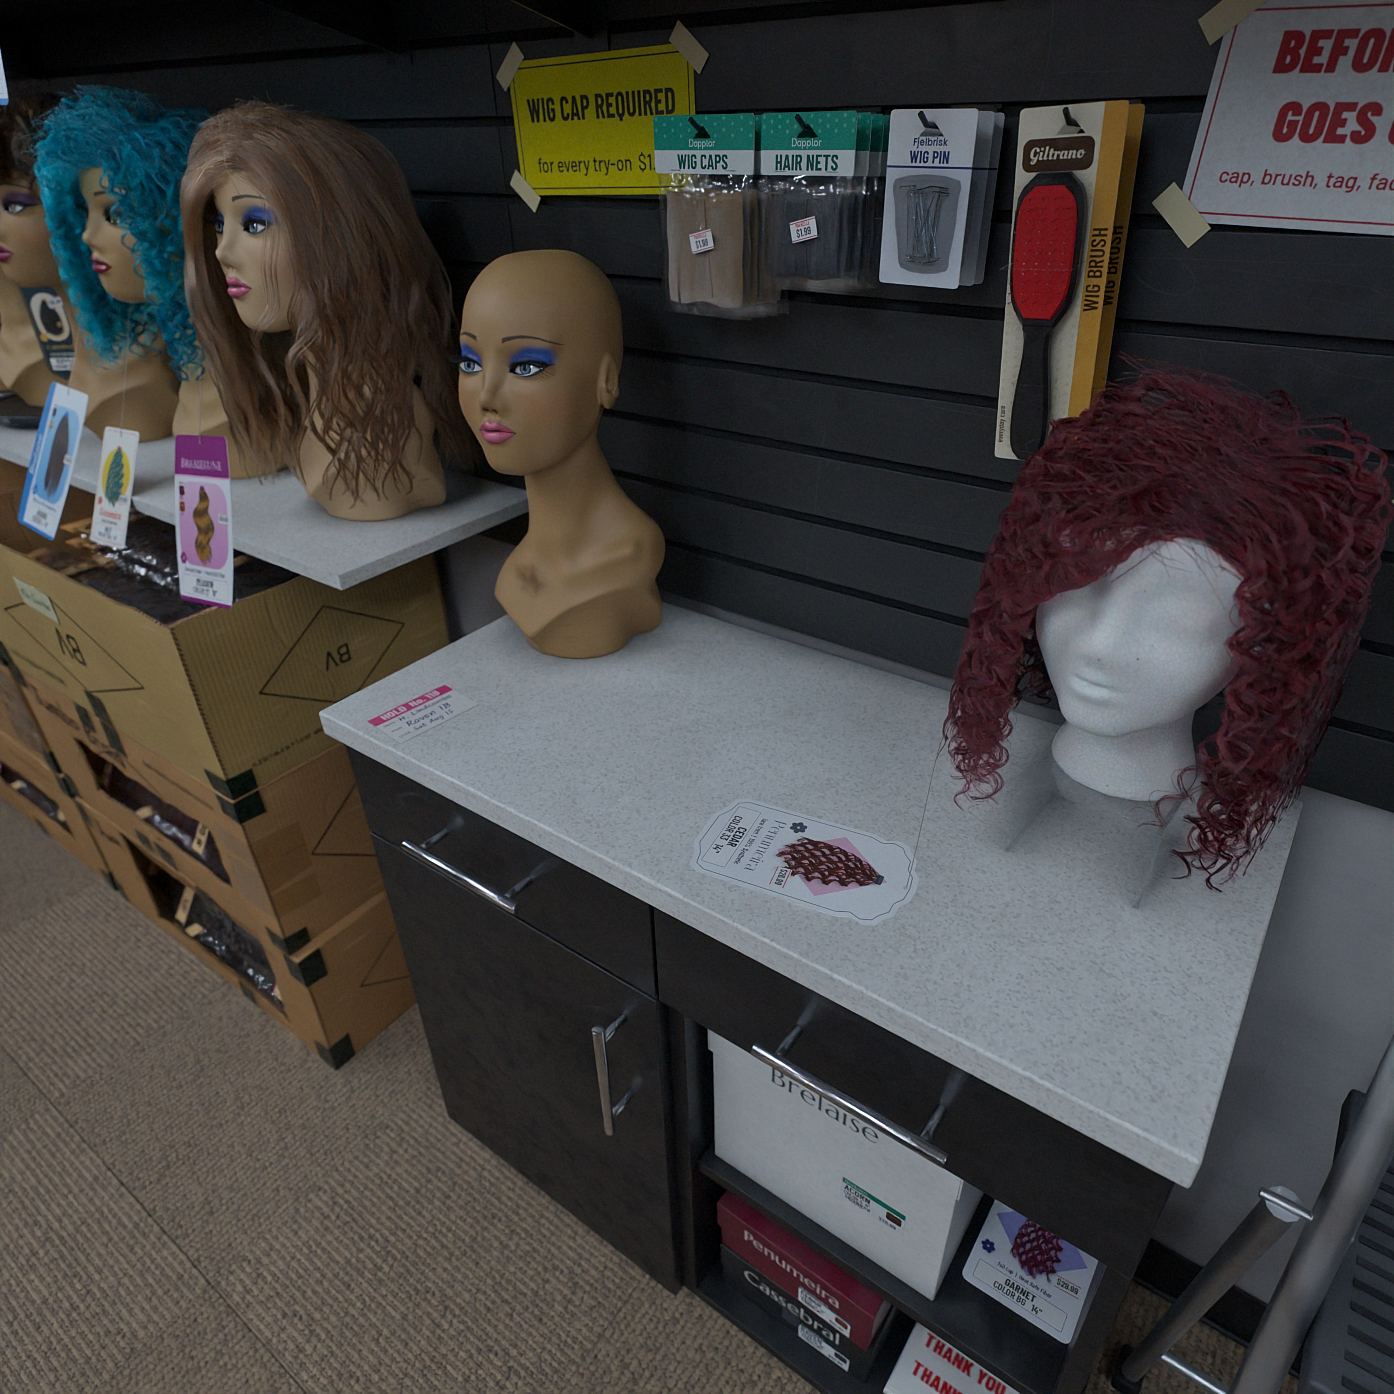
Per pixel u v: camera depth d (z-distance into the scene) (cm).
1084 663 63.1
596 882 86.5
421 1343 125.3
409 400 110.4
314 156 97.0
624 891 84.3
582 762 92.7
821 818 84.6
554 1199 131.4
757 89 85.9
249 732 129.6
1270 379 72.5
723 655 110.6
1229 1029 64.5
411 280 106.5
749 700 101.9
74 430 138.6
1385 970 90.1
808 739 95.3
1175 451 57.0
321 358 101.5
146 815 169.0
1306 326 69.7
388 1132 151.4
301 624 131.1
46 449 142.7
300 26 115.7
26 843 214.9
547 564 105.7
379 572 110.2
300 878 144.6
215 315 105.7
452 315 122.7
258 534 116.8
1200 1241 120.4
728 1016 83.3
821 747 94.1
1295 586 55.7
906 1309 93.6
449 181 112.7
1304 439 60.5
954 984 68.2
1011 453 80.9
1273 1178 109.1
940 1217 86.1
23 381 159.4
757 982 78.3
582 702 102.3
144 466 141.2
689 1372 121.8
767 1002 78.8
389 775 102.1
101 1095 158.5
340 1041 159.9
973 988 67.9
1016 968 69.4
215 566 119.6
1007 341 76.1
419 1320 127.7
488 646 113.6
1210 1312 124.6
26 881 204.0
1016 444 78.8
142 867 200.0
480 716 100.3
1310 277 68.3
